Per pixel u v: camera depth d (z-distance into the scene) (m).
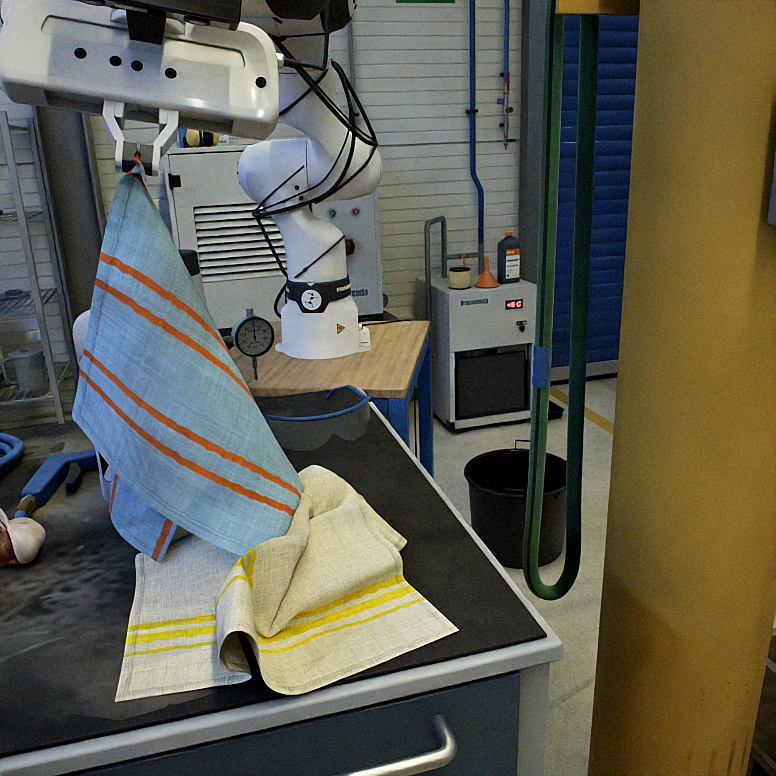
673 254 0.787
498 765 0.573
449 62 3.499
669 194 0.775
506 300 3.367
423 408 1.618
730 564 0.865
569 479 1.105
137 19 0.493
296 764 0.517
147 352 0.536
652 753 0.987
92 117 3.156
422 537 0.695
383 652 0.536
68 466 0.855
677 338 0.807
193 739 0.482
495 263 3.890
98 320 0.547
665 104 0.757
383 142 3.532
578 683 1.879
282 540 0.567
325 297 1.301
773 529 0.864
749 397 0.796
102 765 0.478
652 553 0.903
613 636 0.998
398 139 3.547
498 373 3.502
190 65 0.529
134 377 0.542
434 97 3.532
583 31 0.900
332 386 1.175
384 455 0.881
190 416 0.546
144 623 0.580
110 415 0.562
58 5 0.505
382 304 3.125
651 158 0.788
